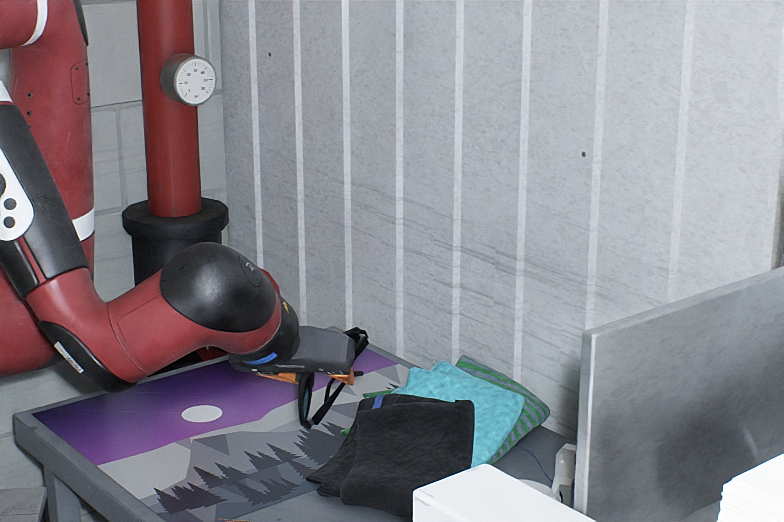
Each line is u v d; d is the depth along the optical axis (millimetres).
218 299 1288
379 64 2272
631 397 770
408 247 2325
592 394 748
